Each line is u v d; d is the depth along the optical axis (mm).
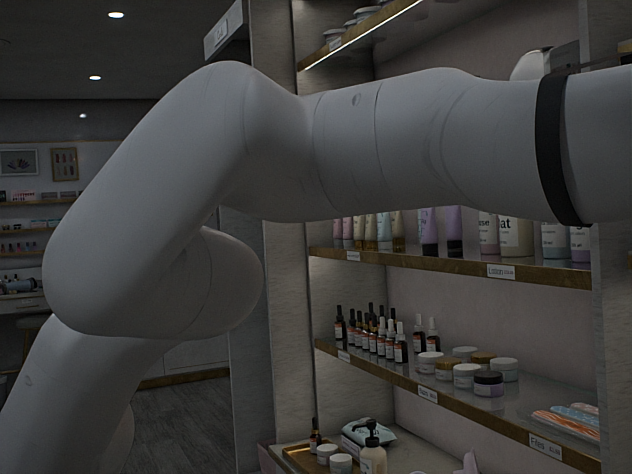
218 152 380
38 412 493
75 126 5964
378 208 434
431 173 395
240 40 2480
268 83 399
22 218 5792
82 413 498
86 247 406
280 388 1995
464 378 1388
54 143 5881
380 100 408
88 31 3854
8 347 5758
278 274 1990
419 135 390
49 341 498
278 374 1992
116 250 397
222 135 380
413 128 392
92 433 508
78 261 407
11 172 5753
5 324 5749
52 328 504
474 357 1497
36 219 5832
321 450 1791
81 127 5982
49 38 3948
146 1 3382
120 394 512
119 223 398
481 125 347
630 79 300
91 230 407
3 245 5682
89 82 5278
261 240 2514
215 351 5898
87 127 6000
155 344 518
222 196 389
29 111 5828
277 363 1991
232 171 382
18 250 5720
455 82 375
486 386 1320
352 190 422
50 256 422
